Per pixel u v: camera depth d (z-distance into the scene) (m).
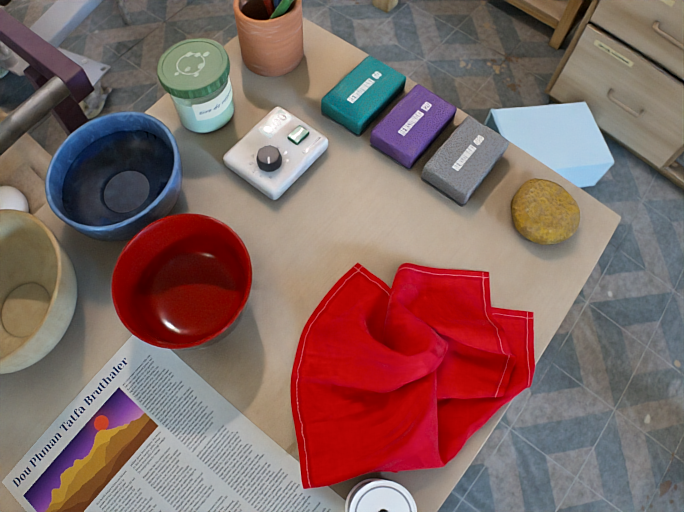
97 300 0.478
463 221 0.516
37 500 0.405
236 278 0.466
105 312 0.474
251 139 0.527
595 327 1.361
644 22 1.168
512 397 0.439
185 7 1.818
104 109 1.627
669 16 1.107
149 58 1.715
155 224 0.434
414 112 0.537
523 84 1.691
